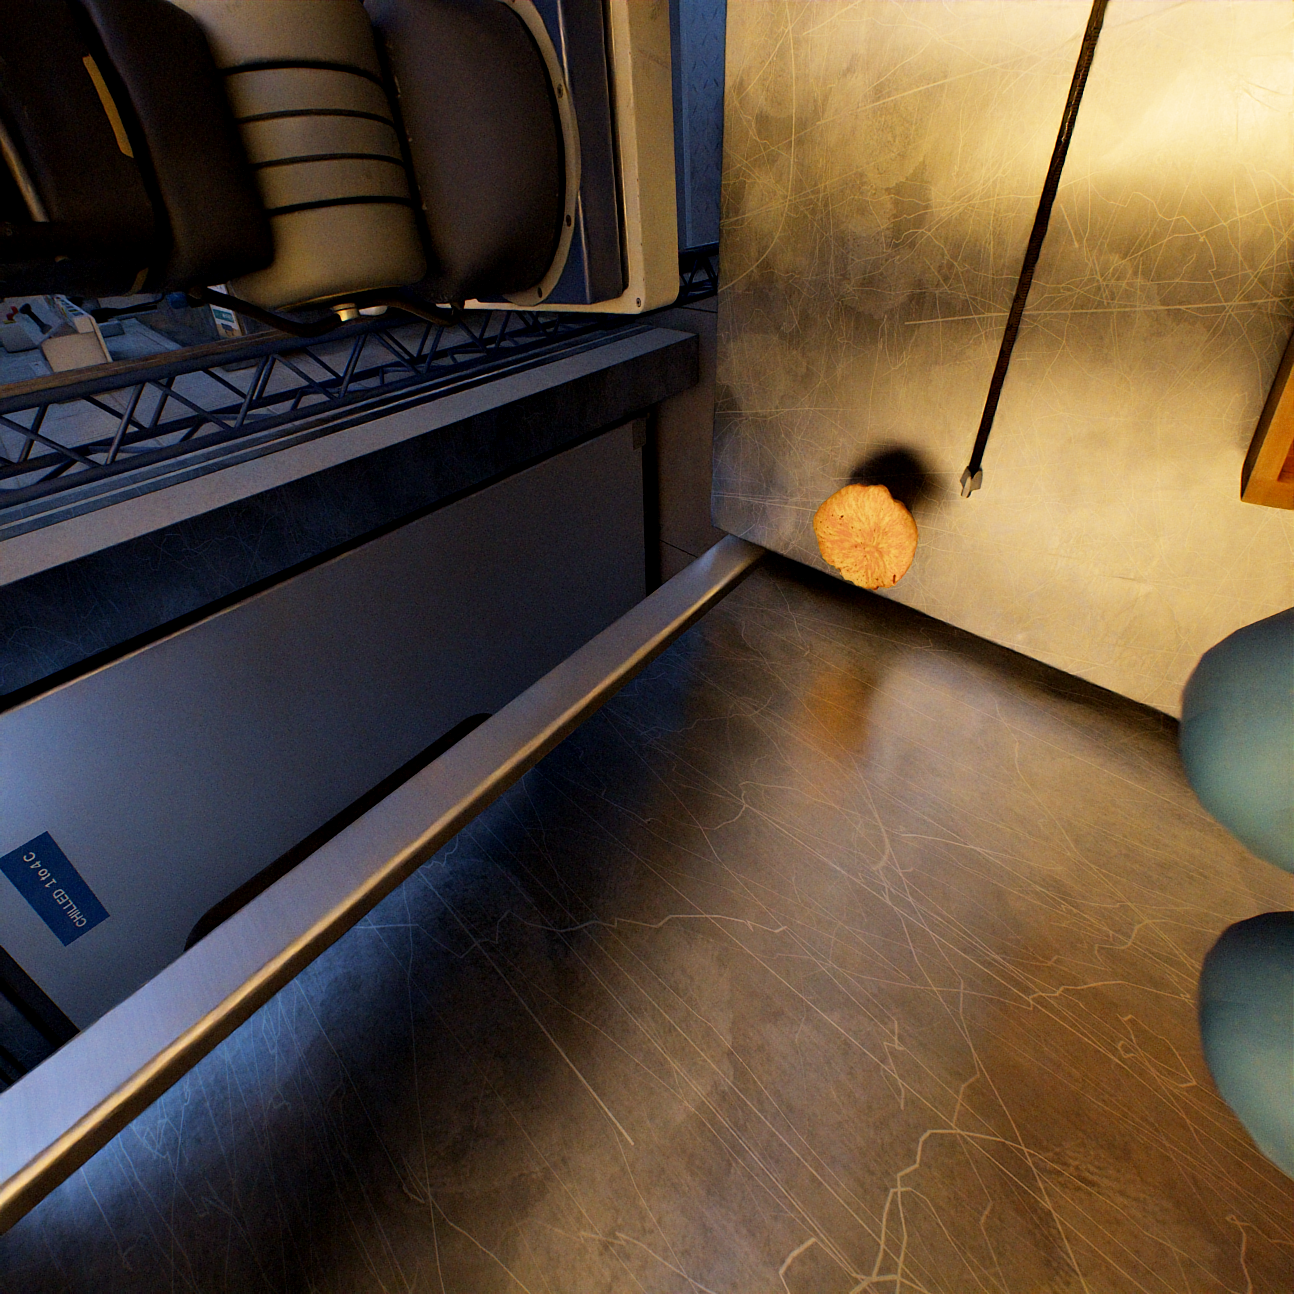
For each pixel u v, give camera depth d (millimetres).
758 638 488
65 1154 249
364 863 343
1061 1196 224
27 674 733
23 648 723
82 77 218
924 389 418
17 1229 226
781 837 345
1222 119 283
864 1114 245
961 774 376
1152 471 348
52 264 225
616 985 286
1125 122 305
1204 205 296
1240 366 308
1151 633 377
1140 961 287
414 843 354
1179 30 282
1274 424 271
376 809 372
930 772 378
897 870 327
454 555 1278
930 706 423
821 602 525
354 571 1114
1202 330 313
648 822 356
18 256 209
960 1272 210
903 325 412
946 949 294
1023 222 347
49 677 843
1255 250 290
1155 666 382
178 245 254
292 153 290
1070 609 404
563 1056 264
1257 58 269
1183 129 292
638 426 1622
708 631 498
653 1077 257
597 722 421
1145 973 283
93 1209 230
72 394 461
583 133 383
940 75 349
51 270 231
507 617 1451
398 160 336
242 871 1113
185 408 1211
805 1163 234
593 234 409
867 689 438
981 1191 226
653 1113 247
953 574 451
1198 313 311
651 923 309
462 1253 217
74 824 888
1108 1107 244
